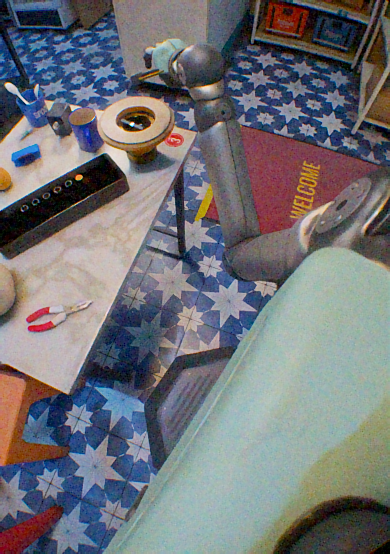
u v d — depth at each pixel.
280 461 0.117
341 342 0.136
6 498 1.090
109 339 1.366
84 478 1.133
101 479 1.132
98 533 1.045
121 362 1.324
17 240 0.678
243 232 0.552
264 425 0.123
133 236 0.734
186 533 0.107
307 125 1.908
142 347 1.349
